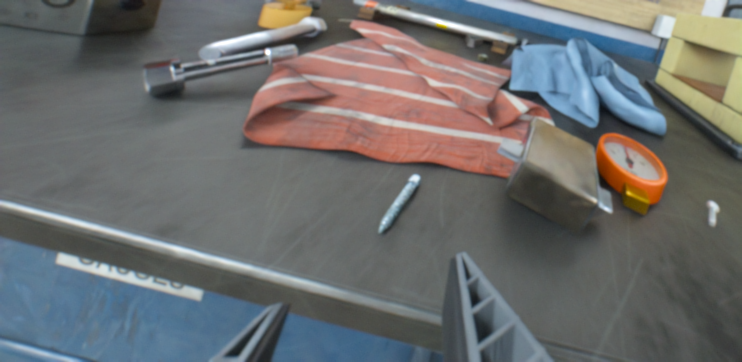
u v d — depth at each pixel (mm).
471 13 745
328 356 124
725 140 266
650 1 736
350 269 87
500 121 201
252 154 121
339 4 480
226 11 298
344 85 202
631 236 129
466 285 64
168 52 187
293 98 154
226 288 80
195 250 82
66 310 125
